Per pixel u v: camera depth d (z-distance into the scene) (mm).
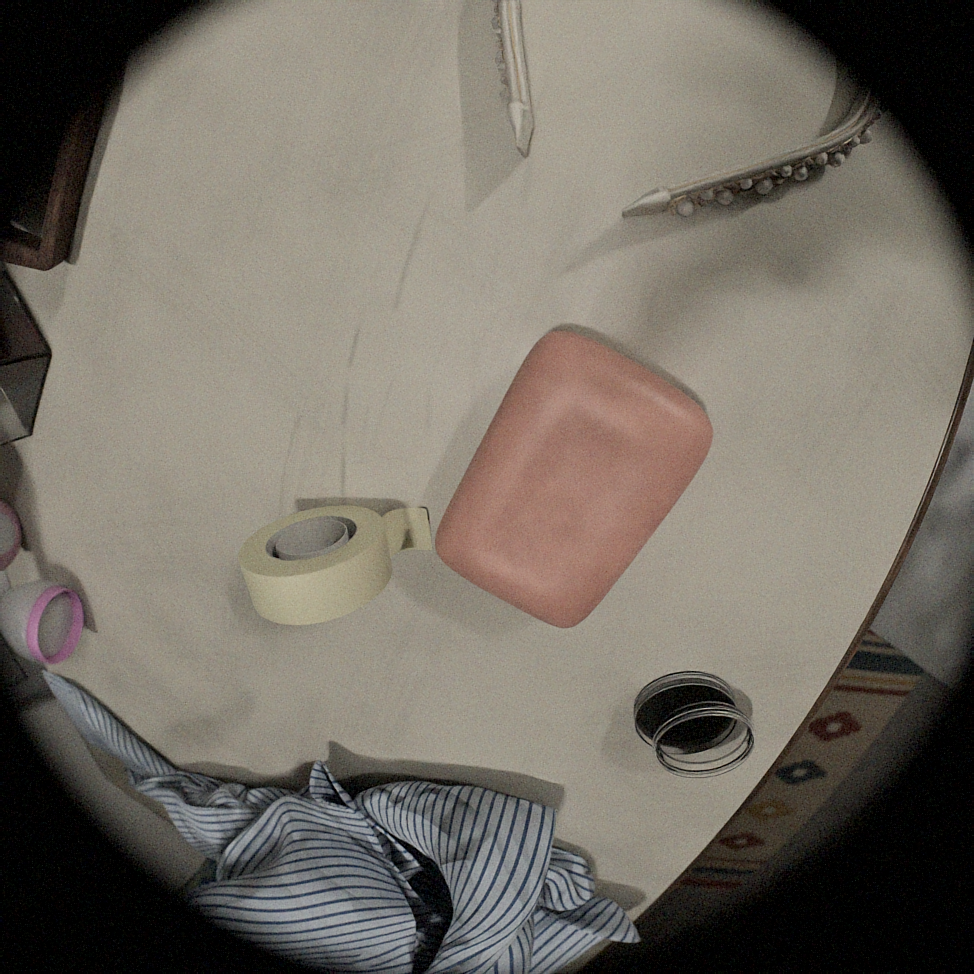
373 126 137
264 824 238
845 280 118
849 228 113
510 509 141
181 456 204
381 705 226
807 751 1025
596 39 113
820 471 139
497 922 165
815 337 126
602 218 132
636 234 131
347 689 229
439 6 118
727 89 109
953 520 256
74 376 209
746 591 159
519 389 132
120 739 324
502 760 220
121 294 184
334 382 171
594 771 208
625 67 114
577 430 128
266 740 272
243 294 168
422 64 127
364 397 170
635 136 121
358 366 167
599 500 134
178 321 180
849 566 146
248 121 145
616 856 233
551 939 230
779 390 135
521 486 138
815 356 128
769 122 109
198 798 284
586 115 122
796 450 139
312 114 139
